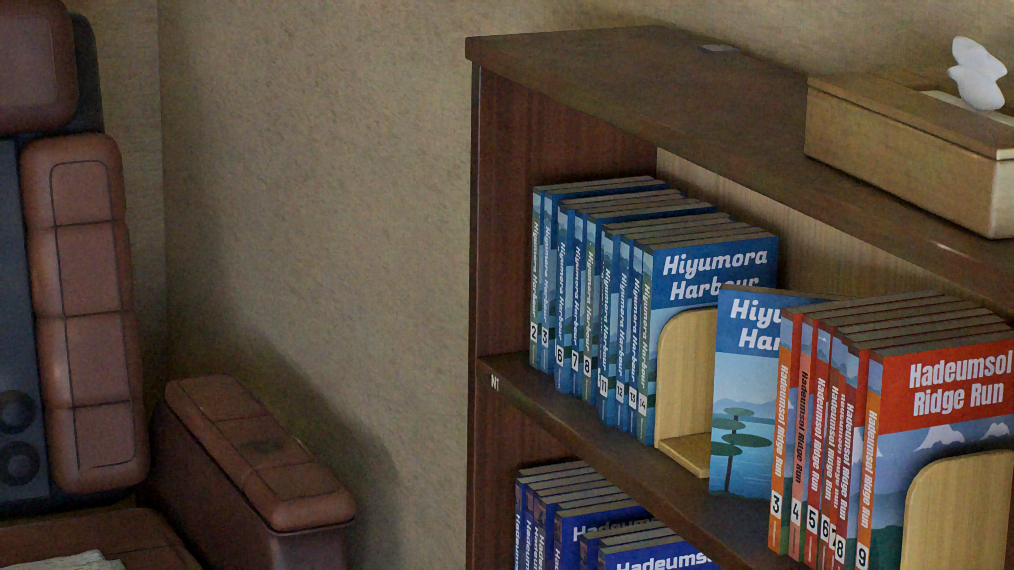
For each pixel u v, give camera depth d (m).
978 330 1.588
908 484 1.565
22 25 3.182
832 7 1.873
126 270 3.280
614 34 2.072
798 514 1.654
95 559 3.080
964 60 1.499
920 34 1.757
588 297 1.970
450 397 2.805
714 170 1.629
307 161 3.240
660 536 2.000
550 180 2.100
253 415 3.127
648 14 2.187
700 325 1.871
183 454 3.202
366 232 3.034
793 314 1.615
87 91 3.330
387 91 2.897
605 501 2.080
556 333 2.035
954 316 1.620
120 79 3.949
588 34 2.069
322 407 3.301
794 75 1.893
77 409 3.254
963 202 1.401
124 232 3.280
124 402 3.284
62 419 3.248
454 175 2.711
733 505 1.768
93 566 3.047
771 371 1.744
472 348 2.124
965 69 1.494
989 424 1.582
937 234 1.393
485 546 2.187
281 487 2.860
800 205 1.520
